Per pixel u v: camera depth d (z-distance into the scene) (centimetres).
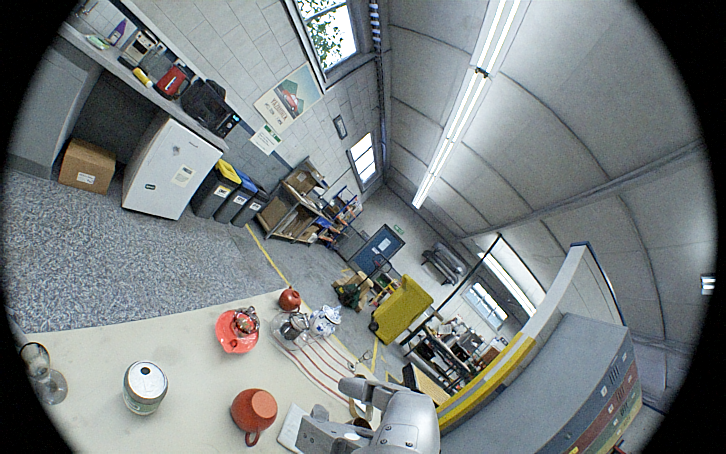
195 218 153.0
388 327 310.9
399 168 569.1
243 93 134.3
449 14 101.8
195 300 93.5
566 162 127.1
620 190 65.2
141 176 72.1
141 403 7.0
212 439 13.5
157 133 69.1
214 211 174.1
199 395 18.9
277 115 185.2
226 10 59.2
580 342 42.4
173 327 25.1
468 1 75.6
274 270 225.2
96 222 45.2
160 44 44.0
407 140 403.3
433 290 603.8
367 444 6.3
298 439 7.2
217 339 33.2
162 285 76.0
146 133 77.4
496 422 49.3
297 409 32.6
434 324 581.6
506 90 134.9
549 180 166.7
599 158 83.5
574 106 79.1
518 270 388.5
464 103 162.9
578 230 157.9
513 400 53.1
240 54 100.2
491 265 414.8
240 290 143.4
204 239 146.5
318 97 205.4
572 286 66.2
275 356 44.2
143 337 17.3
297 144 250.3
